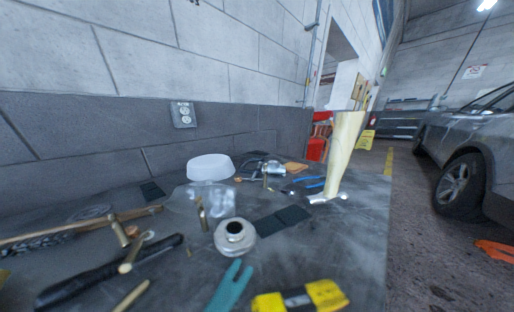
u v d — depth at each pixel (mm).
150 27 375
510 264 777
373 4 1511
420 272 753
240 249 192
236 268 171
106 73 346
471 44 3201
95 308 145
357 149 3377
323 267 177
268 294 138
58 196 354
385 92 4403
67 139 336
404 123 4333
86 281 155
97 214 291
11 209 311
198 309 142
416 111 4088
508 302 625
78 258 199
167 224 258
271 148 979
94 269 168
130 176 448
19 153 297
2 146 281
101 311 143
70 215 292
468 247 881
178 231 241
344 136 225
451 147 1430
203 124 568
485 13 2988
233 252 191
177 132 507
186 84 479
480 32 3088
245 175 465
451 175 1220
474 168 933
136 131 423
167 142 494
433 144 2038
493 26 2974
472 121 1292
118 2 326
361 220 253
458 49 3330
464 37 3232
